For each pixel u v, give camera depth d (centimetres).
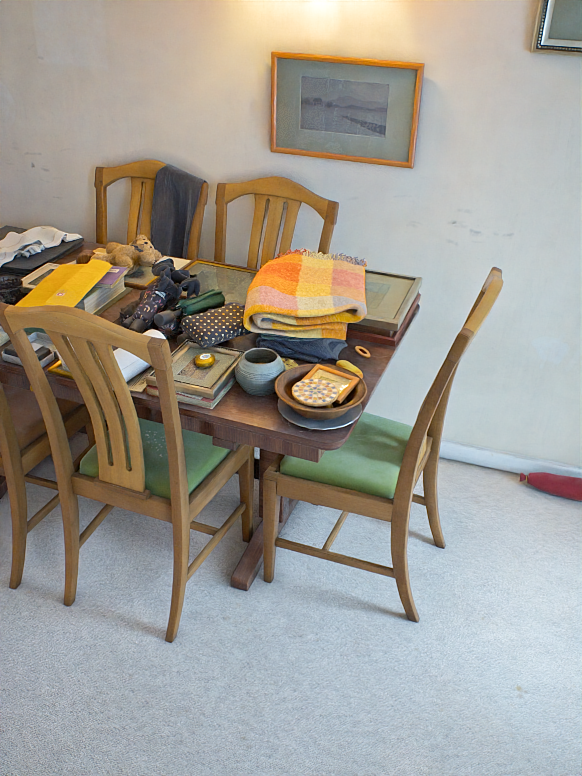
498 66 235.1
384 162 257.9
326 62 247.9
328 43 247.1
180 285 225.2
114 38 268.3
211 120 271.7
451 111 245.5
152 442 231.4
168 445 196.7
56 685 212.5
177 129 277.3
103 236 294.5
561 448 291.5
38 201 310.8
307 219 278.6
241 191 274.3
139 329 221.9
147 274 266.1
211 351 214.1
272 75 254.6
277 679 216.5
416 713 208.7
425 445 233.8
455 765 196.1
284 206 278.9
